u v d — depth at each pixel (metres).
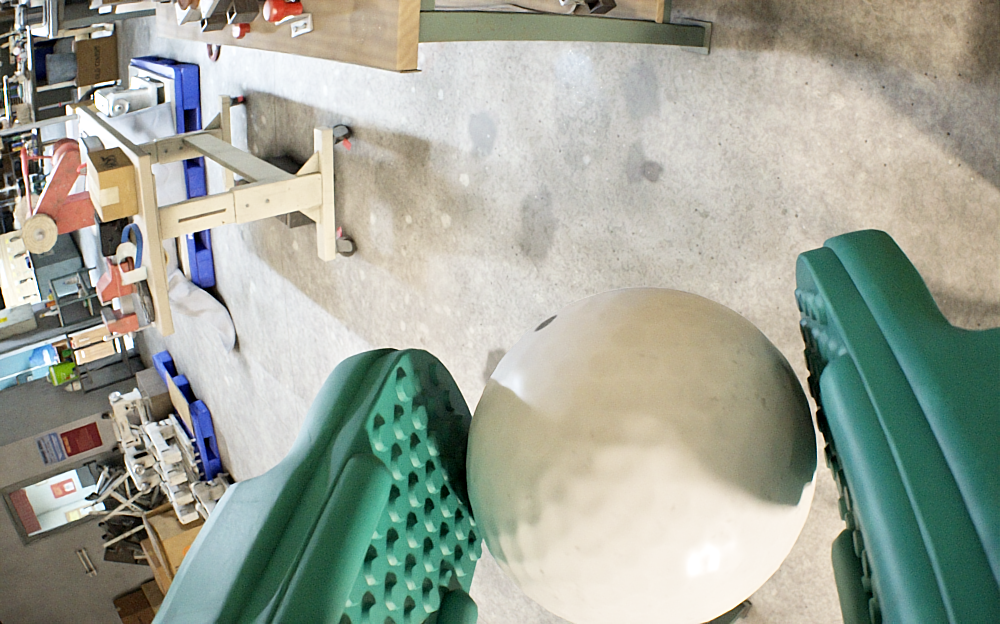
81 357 7.984
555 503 0.062
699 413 0.060
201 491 4.682
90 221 2.319
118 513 5.848
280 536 0.054
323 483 0.059
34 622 5.901
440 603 0.069
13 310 7.220
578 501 0.061
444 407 0.084
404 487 0.069
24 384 6.119
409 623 0.061
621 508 0.059
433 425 0.080
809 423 0.068
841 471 0.061
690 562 0.059
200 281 3.645
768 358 0.067
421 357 0.081
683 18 1.176
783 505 0.061
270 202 2.031
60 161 2.098
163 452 4.637
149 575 6.944
